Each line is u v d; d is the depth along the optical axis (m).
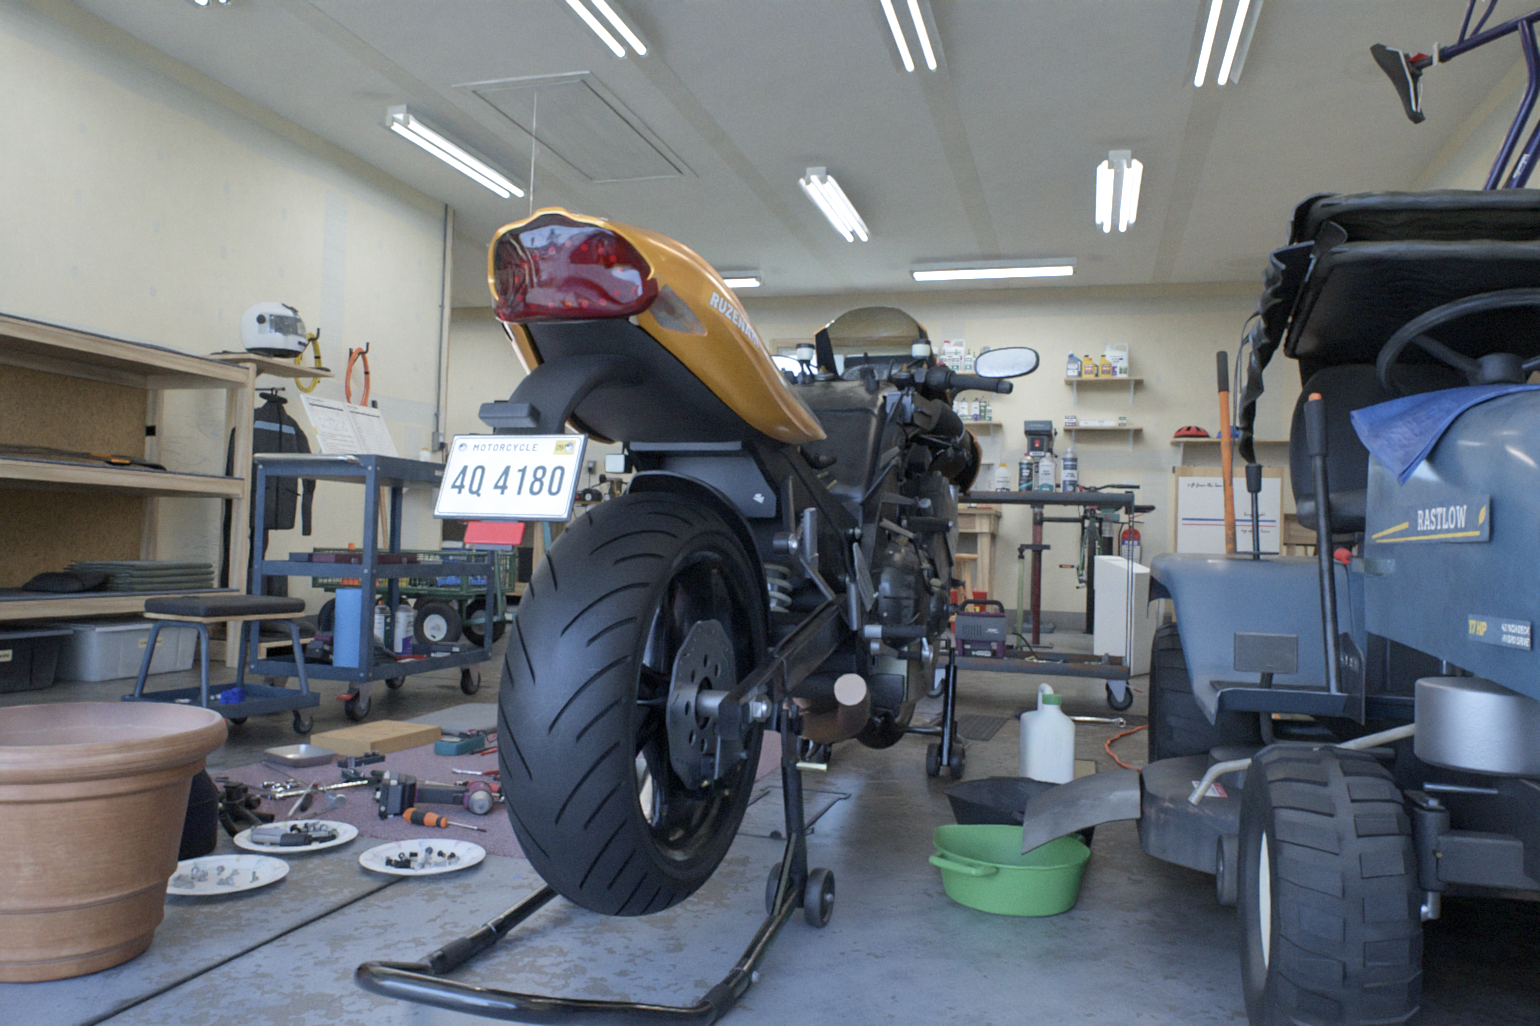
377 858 2.001
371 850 2.020
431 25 4.637
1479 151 5.082
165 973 1.472
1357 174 6.069
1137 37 4.549
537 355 1.669
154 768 1.440
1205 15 4.234
